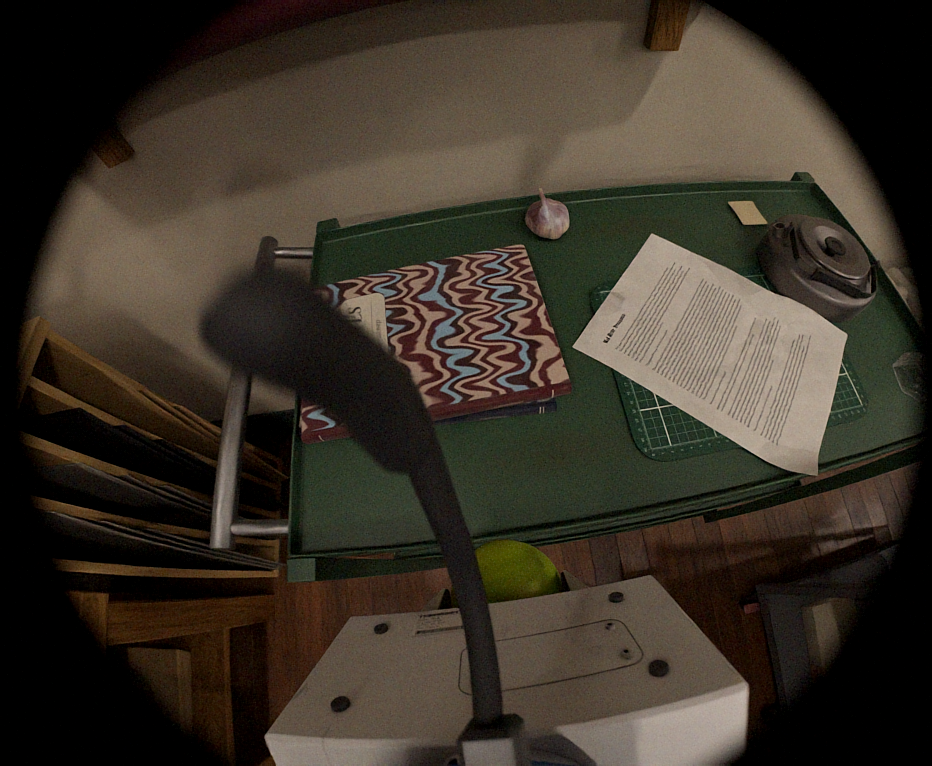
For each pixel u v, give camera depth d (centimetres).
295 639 102.0
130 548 69.2
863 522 97.7
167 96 34.8
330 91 39.4
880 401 33.7
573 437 36.0
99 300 61.5
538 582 19.9
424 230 50.0
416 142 47.5
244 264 62.0
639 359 38.4
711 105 44.3
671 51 37.7
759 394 35.4
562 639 12.0
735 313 39.7
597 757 7.9
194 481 84.2
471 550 6.6
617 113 45.7
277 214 54.2
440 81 40.4
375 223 49.6
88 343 72.0
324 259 49.7
